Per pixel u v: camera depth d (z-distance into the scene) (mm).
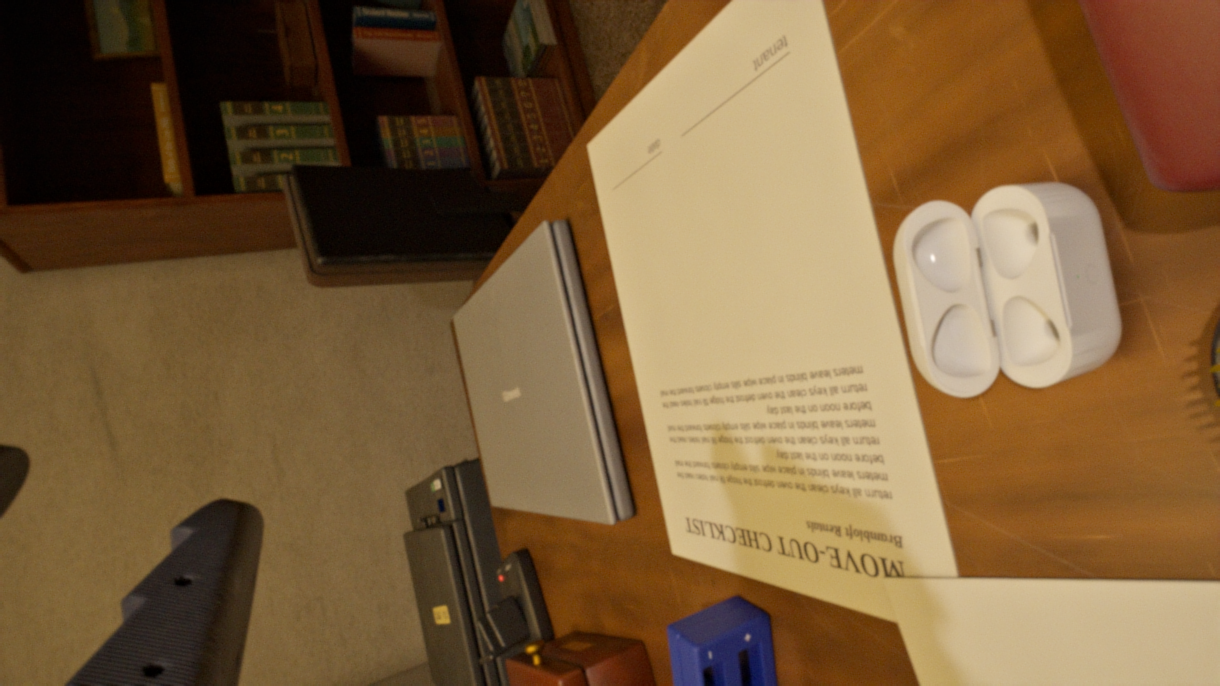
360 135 1957
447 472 911
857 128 252
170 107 1484
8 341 1504
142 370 1595
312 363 1757
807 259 284
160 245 1577
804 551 315
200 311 1681
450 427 1862
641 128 385
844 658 304
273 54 1913
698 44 327
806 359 294
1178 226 169
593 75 1985
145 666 54
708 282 350
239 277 1740
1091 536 199
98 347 1571
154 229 1496
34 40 1667
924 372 182
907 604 262
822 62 260
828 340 280
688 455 395
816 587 312
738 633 338
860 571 285
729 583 379
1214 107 124
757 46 291
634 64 384
